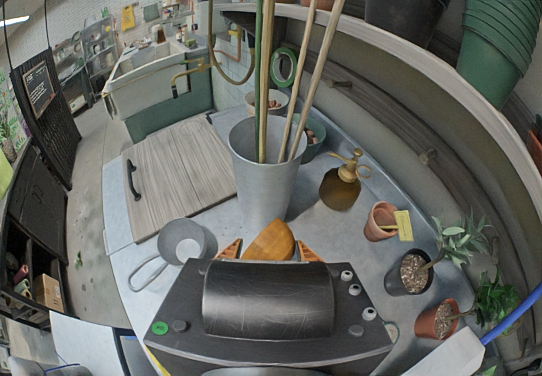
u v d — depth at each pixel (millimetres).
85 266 956
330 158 527
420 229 376
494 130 74
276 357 54
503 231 169
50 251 696
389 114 334
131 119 1022
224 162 466
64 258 871
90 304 802
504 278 159
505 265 161
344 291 89
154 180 422
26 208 481
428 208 372
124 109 947
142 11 1823
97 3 921
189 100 1216
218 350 54
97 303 831
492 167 196
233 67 855
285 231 177
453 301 245
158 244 311
